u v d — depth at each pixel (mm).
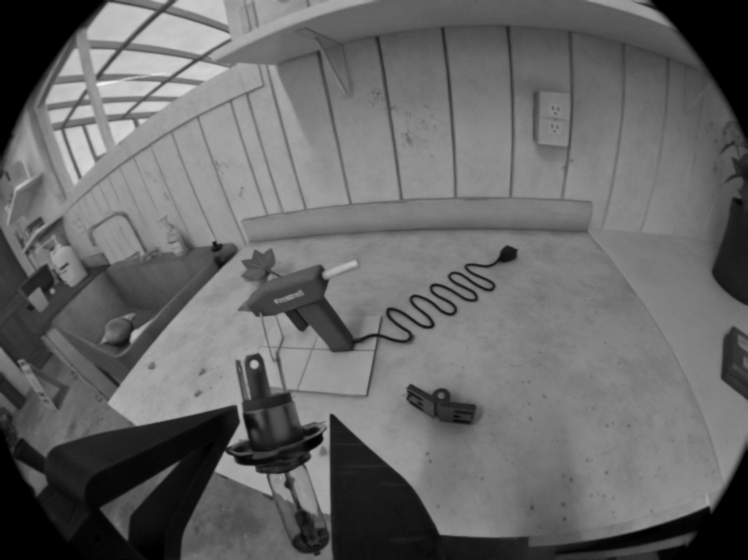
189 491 64
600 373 286
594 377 285
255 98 547
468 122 509
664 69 264
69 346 915
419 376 349
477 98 470
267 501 926
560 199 553
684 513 141
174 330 517
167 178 745
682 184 408
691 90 254
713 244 429
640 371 266
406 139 565
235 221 817
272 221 760
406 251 609
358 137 583
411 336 392
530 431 258
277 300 333
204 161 685
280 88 525
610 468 193
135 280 1026
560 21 269
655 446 186
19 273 1566
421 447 272
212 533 789
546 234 583
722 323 256
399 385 343
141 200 830
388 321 442
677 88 274
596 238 539
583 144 461
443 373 346
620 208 520
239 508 896
